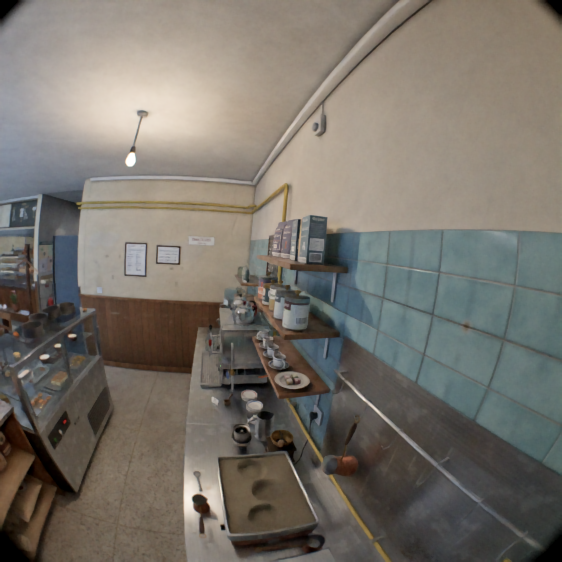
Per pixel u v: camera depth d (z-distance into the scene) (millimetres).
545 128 169
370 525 476
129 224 2821
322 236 892
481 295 363
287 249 1200
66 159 1678
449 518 245
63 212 3736
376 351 686
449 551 172
